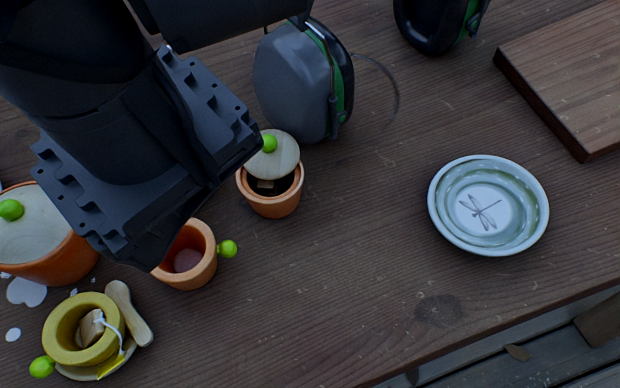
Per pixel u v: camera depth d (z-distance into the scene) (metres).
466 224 0.475
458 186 0.491
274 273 0.470
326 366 0.432
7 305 0.468
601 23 0.559
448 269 0.466
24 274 0.419
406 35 0.574
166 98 0.242
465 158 0.488
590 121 0.506
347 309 0.453
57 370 0.431
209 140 0.268
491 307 0.449
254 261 0.476
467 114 0.540
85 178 0.268
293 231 0.488
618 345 1.193
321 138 0.502
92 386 0.434
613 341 1.197
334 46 0.445
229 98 0.284
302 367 0.433
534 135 0.525
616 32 0.552
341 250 0.477
